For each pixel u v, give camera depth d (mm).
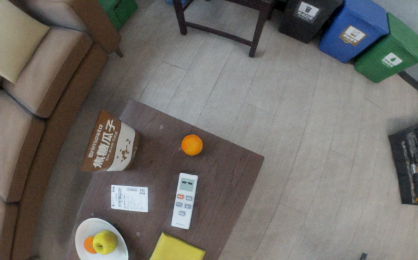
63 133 842
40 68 637
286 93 1017
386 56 765
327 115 981
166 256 475
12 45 549
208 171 535
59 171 977
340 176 904
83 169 346
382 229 811
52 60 641
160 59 1098
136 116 579
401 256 746
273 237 860
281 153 949
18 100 644
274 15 1147
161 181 534
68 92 778
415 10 547
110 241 443
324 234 843
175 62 1087
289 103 1004
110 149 416
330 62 1054
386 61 795
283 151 951
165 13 1186
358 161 915
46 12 621
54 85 654
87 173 968
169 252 478
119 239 484
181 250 479
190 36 1126
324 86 1019
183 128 564
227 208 511
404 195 811
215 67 1068
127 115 581
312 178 913
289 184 914
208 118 1004
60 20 668
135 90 1060
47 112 670
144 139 562
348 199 874
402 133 804
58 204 932
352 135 949
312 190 899
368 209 849
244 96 1022
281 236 858
